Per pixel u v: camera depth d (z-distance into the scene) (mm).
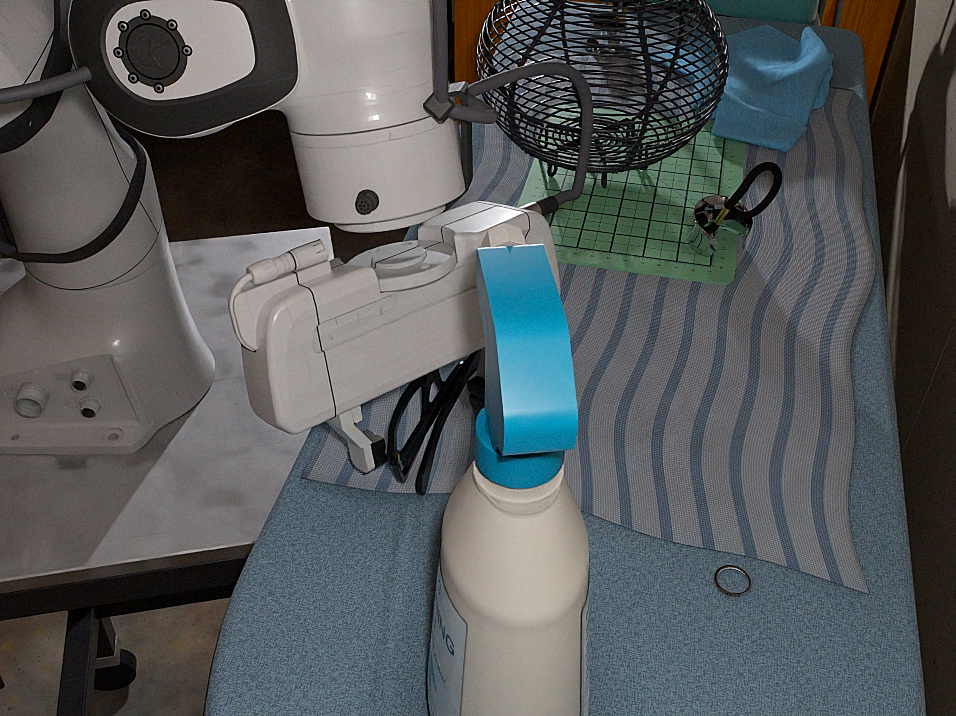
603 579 589
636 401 695
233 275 1063
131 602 1412
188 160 2625
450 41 3144
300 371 549
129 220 798
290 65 507
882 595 584
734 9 1165
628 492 635
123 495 845
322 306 548
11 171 719
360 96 516
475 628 417
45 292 823
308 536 609
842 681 544
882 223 1227
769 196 800
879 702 535
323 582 585
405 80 521
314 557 598
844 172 909
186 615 1632
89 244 778
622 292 782
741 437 672
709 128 959
